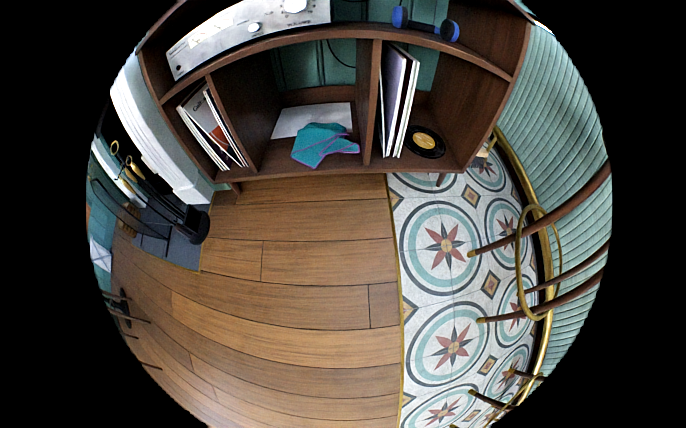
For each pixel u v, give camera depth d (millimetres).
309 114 657
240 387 278
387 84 416
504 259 528
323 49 514
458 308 463
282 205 658
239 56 192
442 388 294
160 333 277
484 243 573
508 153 566
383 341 432
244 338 410
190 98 289
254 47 186
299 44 478
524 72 351
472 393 213
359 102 527
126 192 445
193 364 265
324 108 676
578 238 192
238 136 381
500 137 603
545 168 433
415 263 554
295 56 526
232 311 455
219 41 171
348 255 572
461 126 483
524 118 505
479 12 140
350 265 556
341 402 301
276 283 525
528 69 307
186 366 235
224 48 193
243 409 195
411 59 274
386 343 428
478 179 721
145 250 502
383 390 328
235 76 302
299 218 633
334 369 381
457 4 189
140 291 355
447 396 261
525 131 527
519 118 545
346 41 487
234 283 508
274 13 159
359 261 562
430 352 394
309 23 198
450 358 366
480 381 258
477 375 285
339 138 562
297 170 520
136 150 482
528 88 382
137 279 387
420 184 700
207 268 523
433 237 595
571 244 237
